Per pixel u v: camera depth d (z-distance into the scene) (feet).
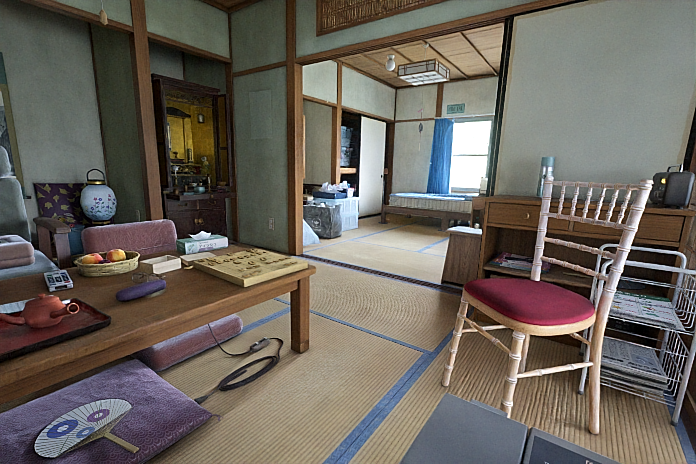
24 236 5.852
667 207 5.063
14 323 2.960
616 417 4.208
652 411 4.333
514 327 3.489
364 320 6.746
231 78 12.186
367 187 20.993
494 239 7.255
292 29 10.188
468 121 19.982
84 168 11.635
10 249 4.748
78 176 11.528
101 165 12.029
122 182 11.564
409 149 22.248
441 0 7.577
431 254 12.274
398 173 22.981
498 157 7.391
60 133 10.983
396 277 9.554
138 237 6.238
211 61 12.800
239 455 3.513
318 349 5.617
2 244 4.756
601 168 6.365
